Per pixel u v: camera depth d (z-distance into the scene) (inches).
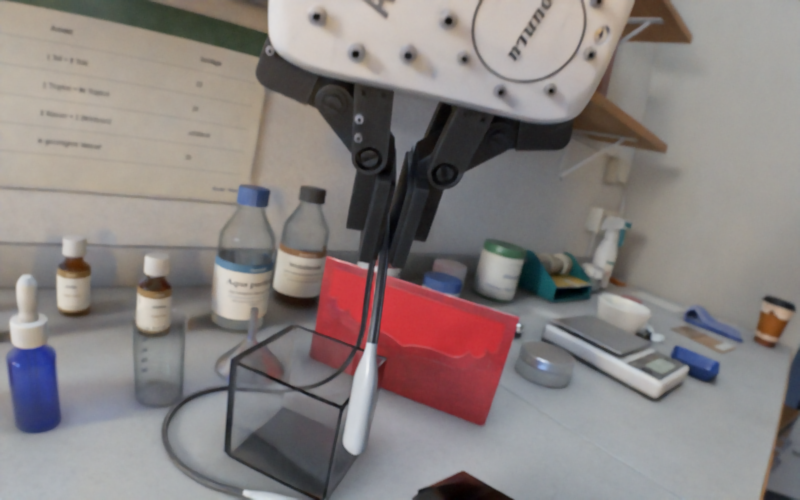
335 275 16.03
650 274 49.36
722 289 42.81
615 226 42.74
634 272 50.93
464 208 33.45
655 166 48.87
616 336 23.53
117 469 9.10
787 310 32.99
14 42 13.53
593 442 15.00
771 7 37.36
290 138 22.88
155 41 17.01
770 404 21.17
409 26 4.18
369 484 10.99
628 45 42.67
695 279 45.18
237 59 19.58
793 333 36.89
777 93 37.84
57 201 16.59
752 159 40.27
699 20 43.67
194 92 18.85
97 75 15.99
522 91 4.69
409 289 15.05
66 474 8.40
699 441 16.06
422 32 4.22
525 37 4.22
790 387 56.78
